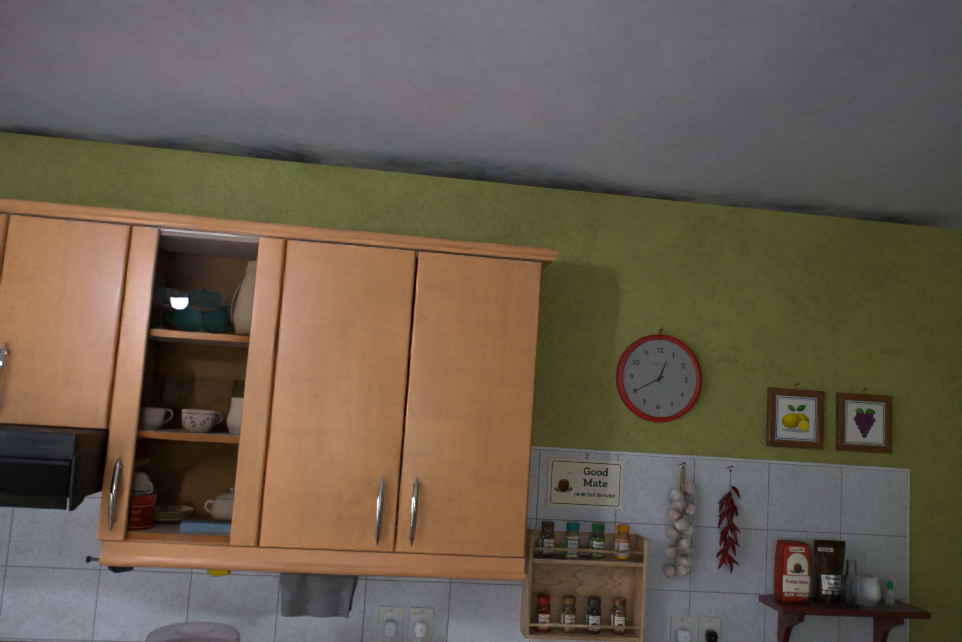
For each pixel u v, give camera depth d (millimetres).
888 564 2457
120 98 1915
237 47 1586
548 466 2346
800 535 2429
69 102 1966
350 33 1492
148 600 2162
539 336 2389
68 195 2247
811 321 2512
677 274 2468
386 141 2104
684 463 2351
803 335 2504
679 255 2475
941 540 2497
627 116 1816
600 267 2436
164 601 2167
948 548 2497
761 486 2427
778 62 1495
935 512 2504
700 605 2365
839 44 1410
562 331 2400
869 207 2426
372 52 1568
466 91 1732
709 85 1618
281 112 1938
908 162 2000
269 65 1663
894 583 2454
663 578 2358
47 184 2242
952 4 1255
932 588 2477
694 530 2386
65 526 2152
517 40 1476
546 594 2302
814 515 2441
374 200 2363
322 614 1971
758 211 2525
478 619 2275
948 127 1756
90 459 1830
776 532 2419
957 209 2385
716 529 2395
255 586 2202
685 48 1464
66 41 1610
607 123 1868
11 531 2133
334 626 2219
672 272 2466
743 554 2399
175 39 1568
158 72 1739
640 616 2256
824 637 2407
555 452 2353
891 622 2345
